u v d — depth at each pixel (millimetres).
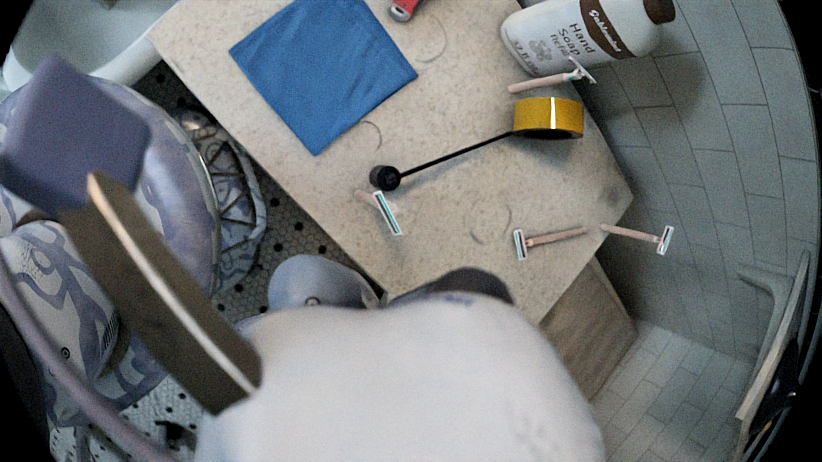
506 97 513
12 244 147
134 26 820
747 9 242
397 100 461
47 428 109
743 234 478
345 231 462
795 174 312
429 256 505
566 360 865
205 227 294
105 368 255
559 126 432
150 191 264
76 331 182
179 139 283
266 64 399
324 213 450
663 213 637
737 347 671
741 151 390
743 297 562
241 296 1189
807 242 335
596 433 57
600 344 910
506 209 536
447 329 58
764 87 292
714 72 351
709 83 370
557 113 432
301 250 1239
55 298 169
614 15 322
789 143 298
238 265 929
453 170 500
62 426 242
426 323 59
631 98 510
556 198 566
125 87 261
